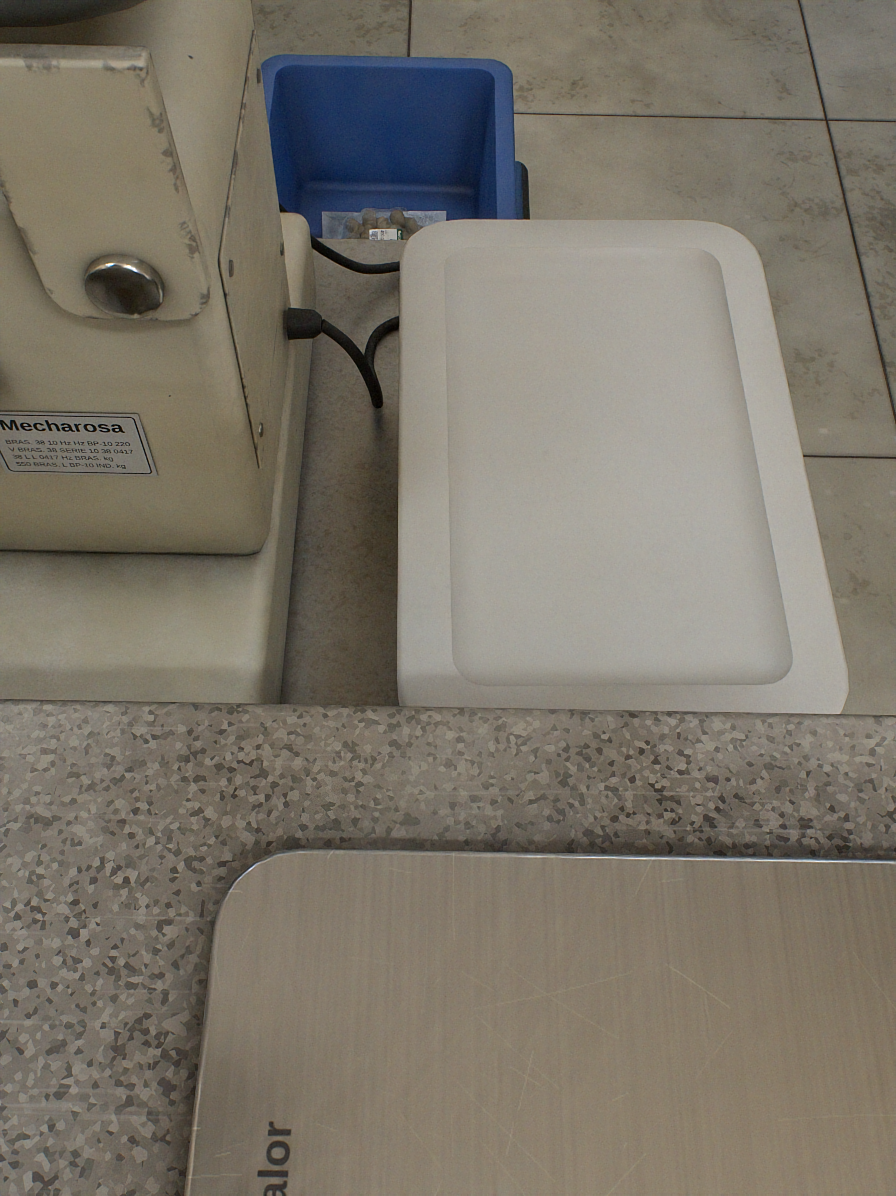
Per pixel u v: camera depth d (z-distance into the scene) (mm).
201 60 458
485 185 1411
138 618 593
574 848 322
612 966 288
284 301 651
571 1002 284
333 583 712
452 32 1952
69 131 370
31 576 605
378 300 830
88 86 356
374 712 342
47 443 525
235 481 551
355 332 815
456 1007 283
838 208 1752
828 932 293
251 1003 283
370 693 676
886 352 1610
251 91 516
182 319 442
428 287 679
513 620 577
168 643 586
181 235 406
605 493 617
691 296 689
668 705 547
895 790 332
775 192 1768
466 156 1490
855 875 301
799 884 299
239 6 497
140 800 327
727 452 631
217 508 568
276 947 289
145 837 321
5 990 301
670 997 285
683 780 332
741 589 588
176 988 301
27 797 327
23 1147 282
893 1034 281
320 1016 281
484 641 571
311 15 1969
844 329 1630
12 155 378
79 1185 278
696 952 290
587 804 328
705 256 698
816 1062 278
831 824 326
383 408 781
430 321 666
